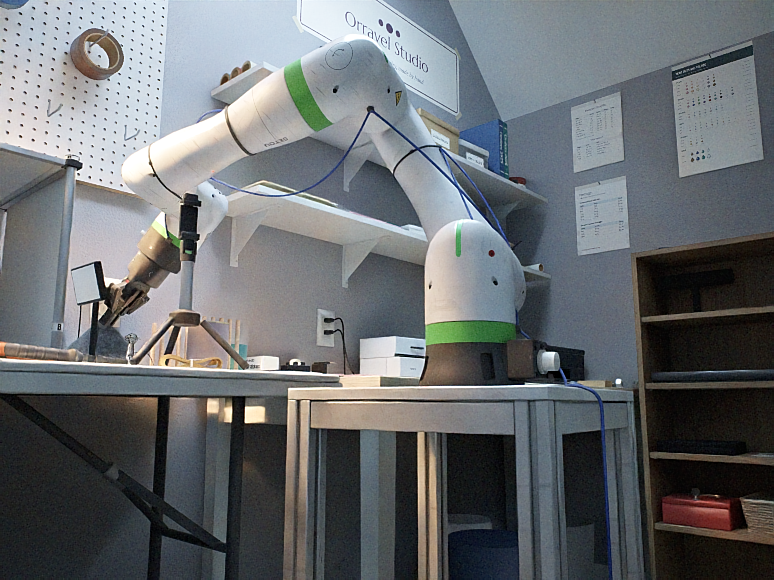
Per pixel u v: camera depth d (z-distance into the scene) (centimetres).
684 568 219.8
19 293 120.5
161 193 119.4
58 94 145.0
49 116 142.0
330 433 198.0
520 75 280.6
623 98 259.8
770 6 221.1
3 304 125.9
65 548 137.9
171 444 158.6
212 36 181.3
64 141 144.9
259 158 189.1
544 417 68.1
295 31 205.7
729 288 221.8
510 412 70.5
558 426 69.9
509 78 283.9
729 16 228.8
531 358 87.3
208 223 130.4
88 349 128.8
